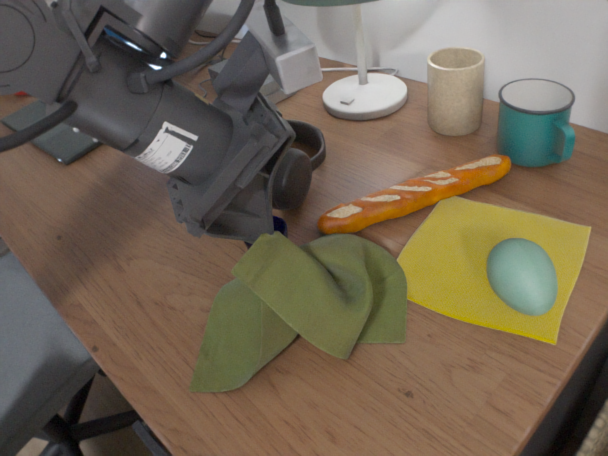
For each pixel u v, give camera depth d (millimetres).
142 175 752
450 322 467
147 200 699
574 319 445
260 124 327
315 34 981
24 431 787
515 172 618
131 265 600
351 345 429
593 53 622
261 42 301
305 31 997
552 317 449
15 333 945
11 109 1061
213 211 358
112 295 566
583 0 593
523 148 602
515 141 604
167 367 479
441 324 467
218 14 1174
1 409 808
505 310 464
